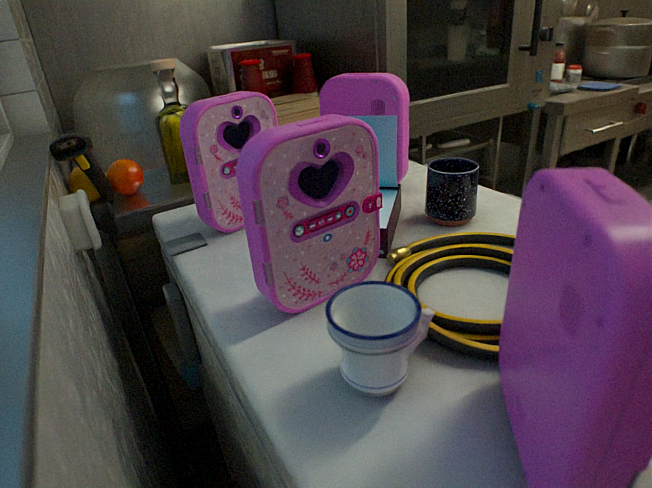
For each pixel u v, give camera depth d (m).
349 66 1.260
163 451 1.073
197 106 0.646
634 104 1.764
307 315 0.525
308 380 0.431
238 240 0.718
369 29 1.129
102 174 0.886
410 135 1.258
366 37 1.150
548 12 1.337
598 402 0.213
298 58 1.253
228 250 0.689
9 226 0.453
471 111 1.330
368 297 0.429
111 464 0.389
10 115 0.865
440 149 1.540
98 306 0.745
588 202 0.238
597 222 0.217
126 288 0.954
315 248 0.508
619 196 0.239
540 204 0.291
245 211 0.465
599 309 0.207
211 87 1.568
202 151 0.655
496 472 0.329
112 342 0.774
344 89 0.794
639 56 1.769
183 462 1.232
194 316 0.658
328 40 1.315
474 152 2.400
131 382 0.874
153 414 1.192
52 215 0.552
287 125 0.461
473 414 0.379
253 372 0.447
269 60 1.310
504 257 0.569
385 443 0.361
